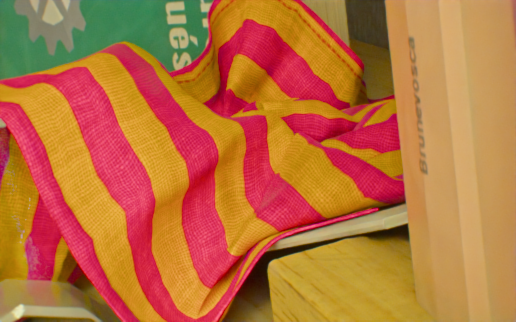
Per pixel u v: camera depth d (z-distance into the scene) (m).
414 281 0.324
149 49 0.653
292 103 0.544
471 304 0.282
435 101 0.281
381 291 0.322
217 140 0.459
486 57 0.272
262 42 0.576
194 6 0.627
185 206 0.461
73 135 0.435
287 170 0.460
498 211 0.277
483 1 0.270
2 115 0.427
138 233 0.442
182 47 0.638
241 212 0.472
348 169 0.449
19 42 0.718
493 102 0.274
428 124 0.285
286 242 0.425
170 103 0.461
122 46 0.473
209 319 0.457
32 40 0.711
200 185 0.461
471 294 0.281
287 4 0.583
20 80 0.460
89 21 0.678
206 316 0.464
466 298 0.282
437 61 0.277
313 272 0.343
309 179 0.450
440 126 0.280
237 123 0.469
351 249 0.355
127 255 0.439
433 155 0.286
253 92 0.584
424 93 0.285
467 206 0.277
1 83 0.458
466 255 0.280
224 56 0.594
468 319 0.283
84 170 0.436
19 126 0.427
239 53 0.575
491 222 0.277
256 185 0.477
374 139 0.515
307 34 0.587
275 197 0.453
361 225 0.352
